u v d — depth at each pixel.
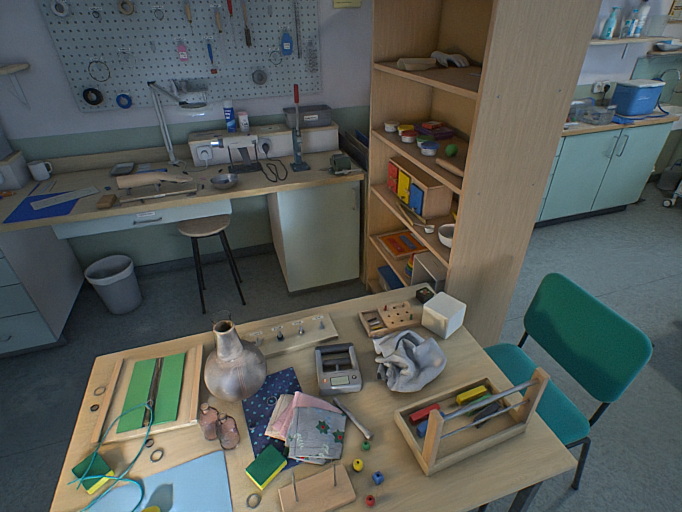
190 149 2.439
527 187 1.360
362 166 2.279
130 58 2.091
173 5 2.026
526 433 0.955
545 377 0.836
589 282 2.633
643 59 3.169
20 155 2.150
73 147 2.252
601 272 2.727
